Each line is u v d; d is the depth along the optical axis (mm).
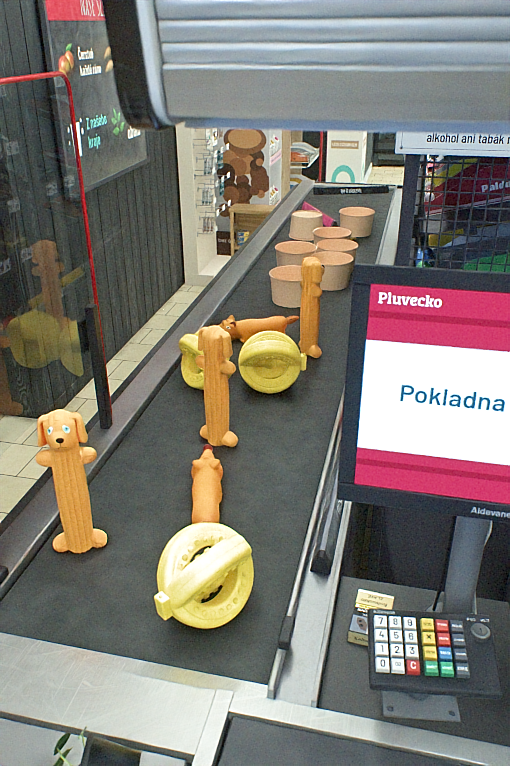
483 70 377
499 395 724
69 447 1048
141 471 1367
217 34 402
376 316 726
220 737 855
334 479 1293
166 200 4256
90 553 1156
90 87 3075
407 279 702
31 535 1168
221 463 1389
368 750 837
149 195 3980
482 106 389
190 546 981
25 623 1022
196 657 964
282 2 383
